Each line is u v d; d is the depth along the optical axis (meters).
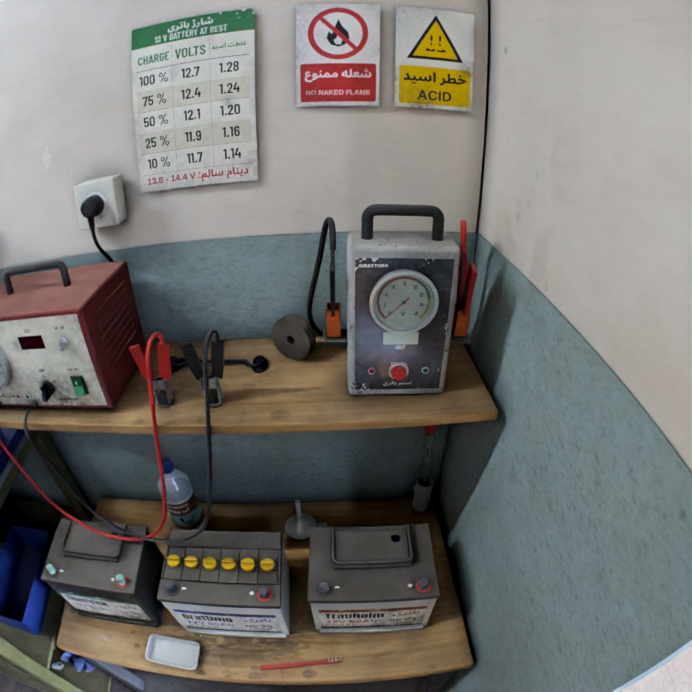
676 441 0.284
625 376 0.361
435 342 0.622
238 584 0.708
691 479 0.258
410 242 0.562
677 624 0.233
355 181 0.685
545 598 0.487
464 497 0.877
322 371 0.729
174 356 0.728
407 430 0.988
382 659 0.725
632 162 0.313
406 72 0.583
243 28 0.519
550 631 0.456
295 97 0.599
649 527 0.304
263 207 0.695
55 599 0.780
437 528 1.019
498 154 0.620
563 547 0.459
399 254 0.550
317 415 0.635
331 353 0.777
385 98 0.611
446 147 0.662
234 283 0.762
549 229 0.495
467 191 0.706
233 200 0.682
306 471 1.036
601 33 0.296
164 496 0.676
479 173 0.689
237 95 0.581
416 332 0.612
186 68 0.543
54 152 0.581
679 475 0.273
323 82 0.584
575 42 0.345
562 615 0.434
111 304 0.619
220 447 0.973
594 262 0.404
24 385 0.577
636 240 0.329
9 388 0.577
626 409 0.357
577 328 0.449
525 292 0.577
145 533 0.785
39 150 0.571
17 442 0.749
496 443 0.703
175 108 0.577
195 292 0.763
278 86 0.586
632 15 0.239
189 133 0.604
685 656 0.932
